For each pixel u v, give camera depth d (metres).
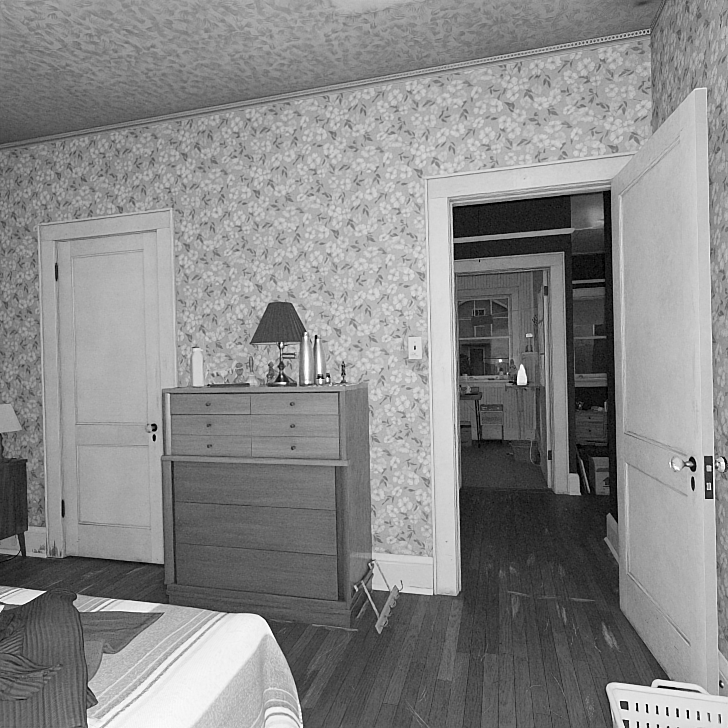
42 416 3.239
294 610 2.320
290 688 1.095
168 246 2.956
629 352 2.176
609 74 2.345
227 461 2.380
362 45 2.377
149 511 3.049
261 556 2.353
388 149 2.624
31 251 3.246
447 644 2.106
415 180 2.589
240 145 2.847
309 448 2.299
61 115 2.957
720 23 1.588
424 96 2.572
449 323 2.533
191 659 0.937
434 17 2.197
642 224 2.002
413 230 2.595
